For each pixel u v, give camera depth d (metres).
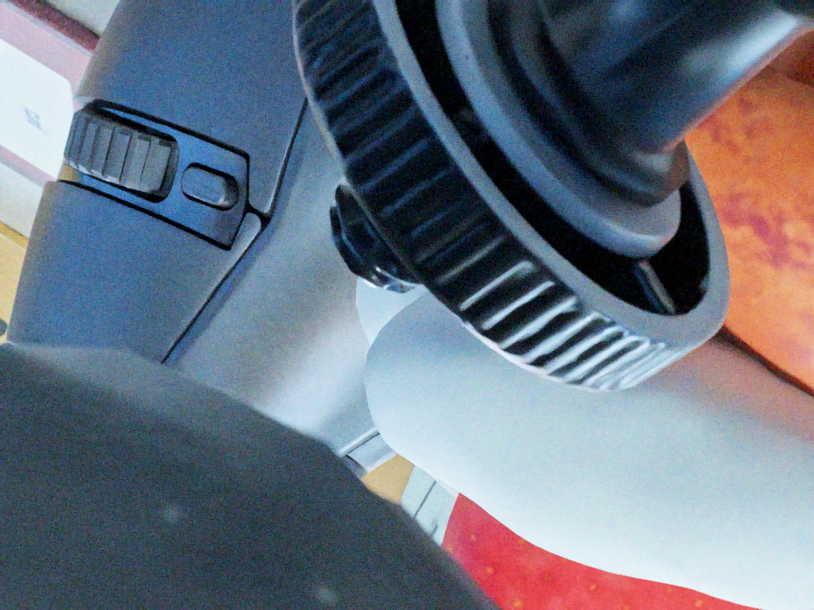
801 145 0.122
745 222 0.124
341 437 0.242
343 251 0.099
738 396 0.129
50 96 0.365
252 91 0.234
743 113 0.124
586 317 0.088
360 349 0.235
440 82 0.090
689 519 0.128
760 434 0.128
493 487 0.138
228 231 0.236
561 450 0.132
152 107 0.244
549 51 0.091
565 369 0.091
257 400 0.239
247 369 0.238
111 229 0.247
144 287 0.243
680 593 0.139
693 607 0.138
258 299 0.236
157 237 0.242
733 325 0.130
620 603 0.142
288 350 0.236
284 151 0.232
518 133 0.089
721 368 0.130
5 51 0.351
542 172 0.089
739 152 0.124
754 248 0.125
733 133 0.124
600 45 0.090
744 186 0.124
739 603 0.137
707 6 0.088
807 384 0.130
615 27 0.090
